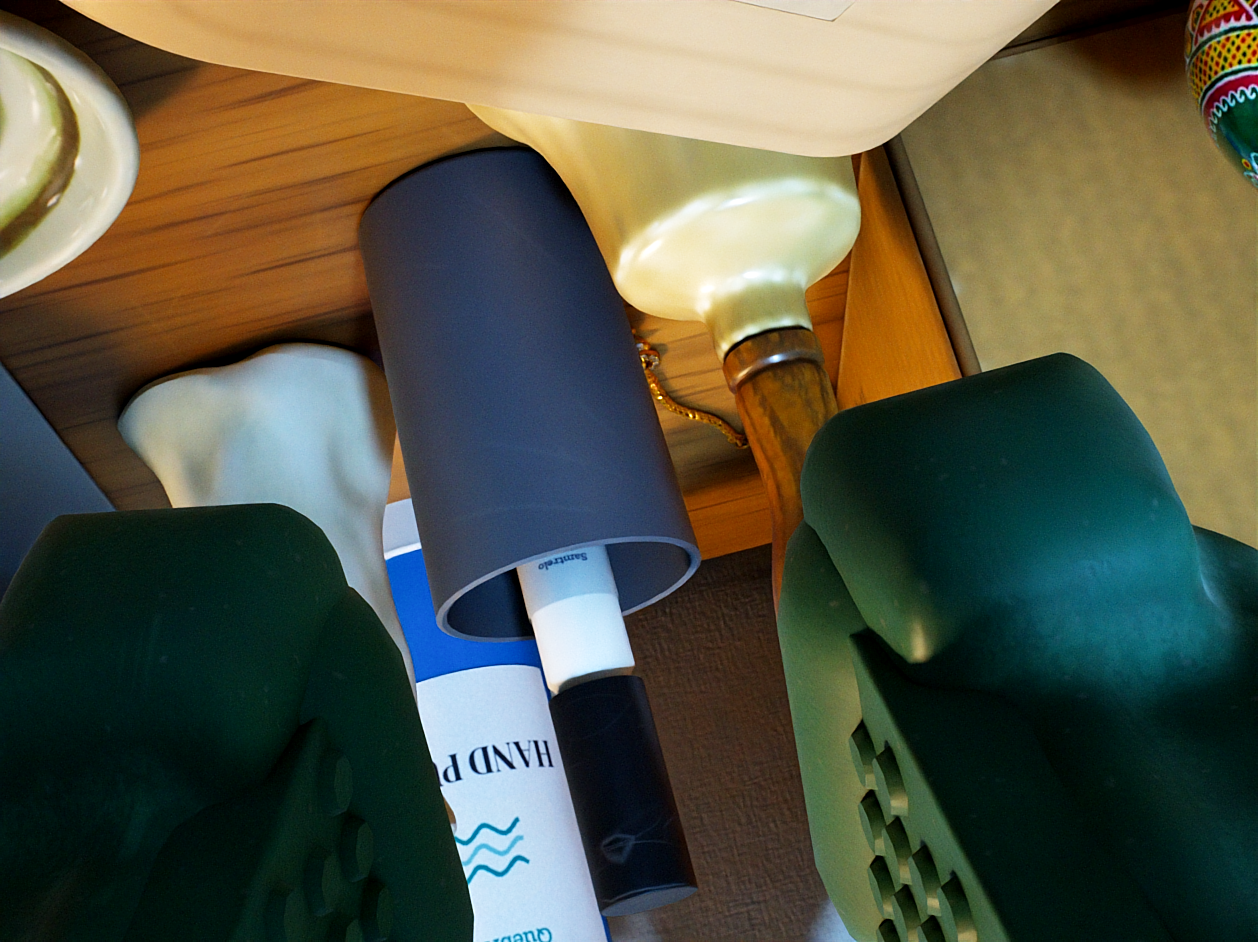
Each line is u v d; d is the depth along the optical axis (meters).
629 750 0.382
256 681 0.093
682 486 0.618
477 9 0.232
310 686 0.097
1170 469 0.392
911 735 0.089
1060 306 0.405
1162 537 0.090
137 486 0.520
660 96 0.258
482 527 0.384
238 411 0.458
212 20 0.222
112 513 0.100
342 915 0.097
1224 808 0.084
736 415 0.577
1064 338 0.402
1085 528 0.090
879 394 0.504
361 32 0.230
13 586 0.098
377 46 0.233
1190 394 0.397
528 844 0.542
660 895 0.377
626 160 0.350
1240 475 0.391
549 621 0.393
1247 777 0.085
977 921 0.083
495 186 0.407
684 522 0.396
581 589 0.393
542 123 0.366
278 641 0.095
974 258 0.409
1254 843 0.082
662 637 0.709
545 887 0.539
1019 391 0.095
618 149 0.351
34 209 0.362
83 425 0.481
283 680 0.095
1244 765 0.086
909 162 0.418
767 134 0.274
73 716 0.092
